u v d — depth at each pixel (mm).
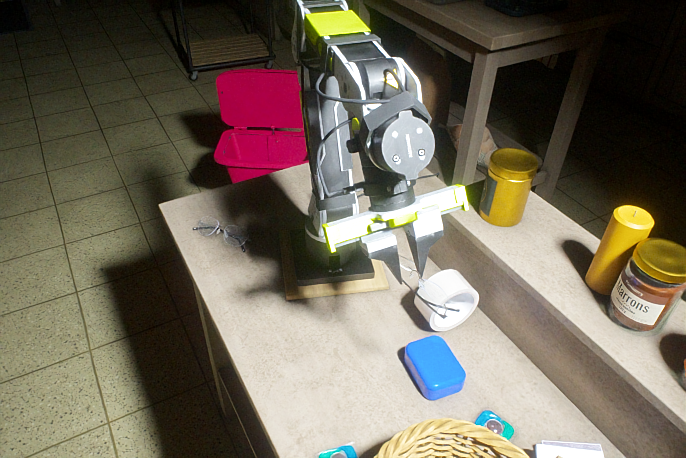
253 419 1333
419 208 647
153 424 1576
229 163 1888
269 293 955
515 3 1731
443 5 1783
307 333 888
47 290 1978
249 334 884
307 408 782
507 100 3253
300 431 754
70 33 3954
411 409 784
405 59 2357
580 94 1989
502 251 844
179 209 1136
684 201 2488
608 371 715
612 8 1795
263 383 813
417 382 809
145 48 3763
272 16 3835
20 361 1736
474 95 1746
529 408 789
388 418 772
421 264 686
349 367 838
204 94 3233
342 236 652
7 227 2248
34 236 2207
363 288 956
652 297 672
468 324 910
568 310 752
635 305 692
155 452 1511
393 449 636
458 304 913
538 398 802
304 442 741
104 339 1811
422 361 806
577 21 1698
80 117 2984
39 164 2616
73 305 1924
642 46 2972
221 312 919
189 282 2024
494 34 1584
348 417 772
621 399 709
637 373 673
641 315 694
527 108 3177
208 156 2702
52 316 1883
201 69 3317
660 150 2837
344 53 654
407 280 988
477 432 653
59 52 3678
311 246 959
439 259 1005
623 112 3163
